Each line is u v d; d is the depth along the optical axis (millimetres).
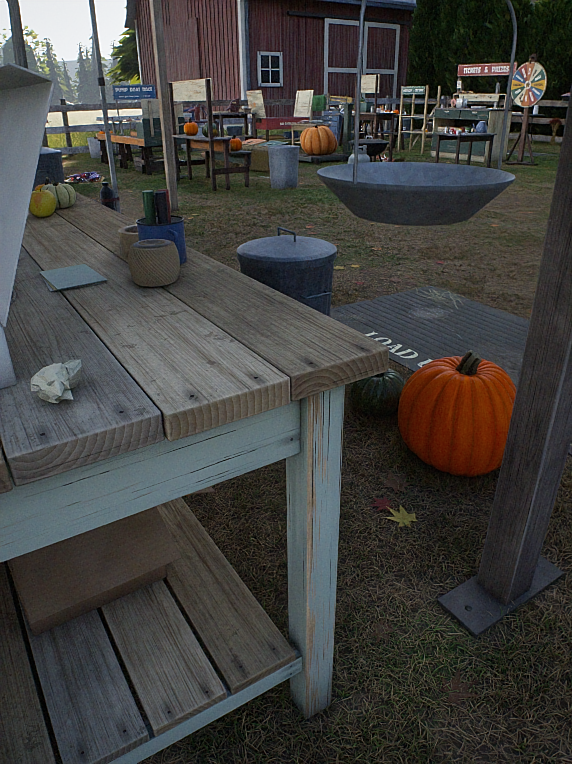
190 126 7280
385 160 10080
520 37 15305
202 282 948
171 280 926
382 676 1106
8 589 1061
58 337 738
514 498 1145
